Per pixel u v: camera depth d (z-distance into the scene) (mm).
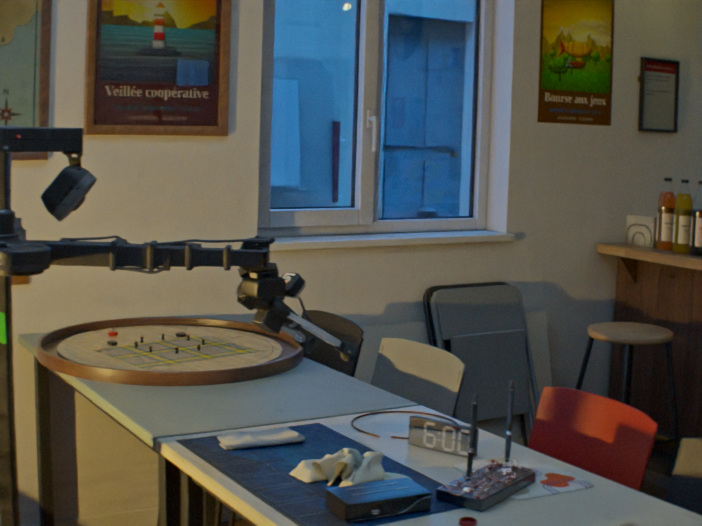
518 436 4286
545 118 4373
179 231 3618
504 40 4290
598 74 4499
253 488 2029
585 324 4626
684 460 2229
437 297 4081
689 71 4795
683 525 1862
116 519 3608
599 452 2510
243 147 3702
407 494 1915
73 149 2203
